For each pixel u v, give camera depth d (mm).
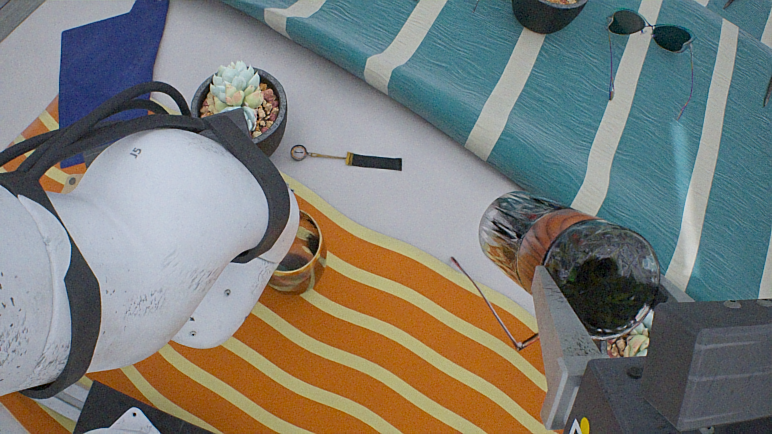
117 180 237
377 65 740
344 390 649
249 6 766
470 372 665
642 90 826
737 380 138
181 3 830
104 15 816
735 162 795
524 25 839
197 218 246
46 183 712
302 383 649
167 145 248
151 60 776
